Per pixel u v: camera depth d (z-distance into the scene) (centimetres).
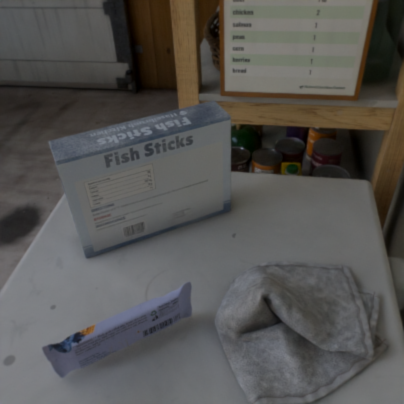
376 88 73.9
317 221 62.0
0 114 274.2
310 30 64.2
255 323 45.8
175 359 46.3
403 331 48.4
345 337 45.5
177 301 46.3
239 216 63.5
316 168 101.9
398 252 84.3
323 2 61.5
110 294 53.4
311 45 65.6
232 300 46.8
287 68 68.4
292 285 51.6
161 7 258.2
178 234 61.1
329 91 69.7
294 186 68.5
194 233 61.2
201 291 53.2
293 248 58.1
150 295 53.0
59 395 43.8
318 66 67.4
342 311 48.5
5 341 48.9
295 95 71.2
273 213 63.7
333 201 65.3
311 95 70.8
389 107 71.1
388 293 51.8
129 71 273.0
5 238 185.5
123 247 59.6
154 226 59.9
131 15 264.2
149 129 52.5
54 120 265.1
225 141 56.3
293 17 63.4
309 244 58.6
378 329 48.1
